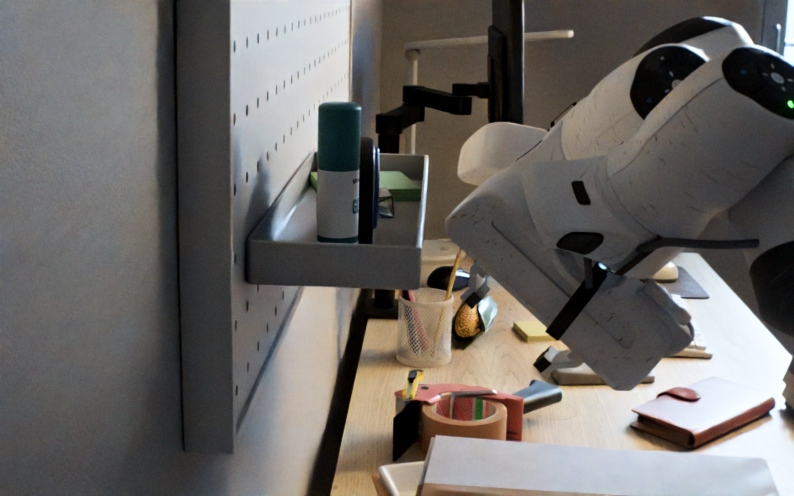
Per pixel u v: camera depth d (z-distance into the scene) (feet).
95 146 1.402
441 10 8.176
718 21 3.093
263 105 2.224
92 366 1.422
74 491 1.357
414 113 6.257
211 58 1.799
